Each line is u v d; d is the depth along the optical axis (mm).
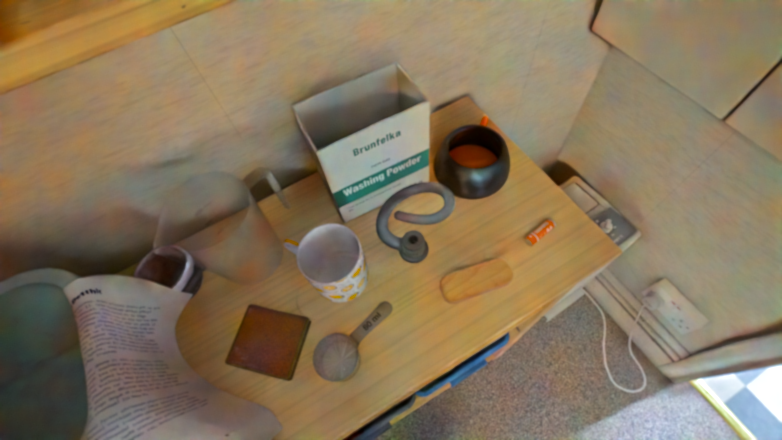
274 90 499
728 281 879
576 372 1261
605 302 1320
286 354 476
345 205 537
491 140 578
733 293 882
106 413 349
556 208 554
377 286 522
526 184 578
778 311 808
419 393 918
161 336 485
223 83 456
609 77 895
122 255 583
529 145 1034
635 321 1176
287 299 525
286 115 540
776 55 489
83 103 395
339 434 441
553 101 913
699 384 1208
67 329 495
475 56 649
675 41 588
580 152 1102
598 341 1300
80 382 492
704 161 791
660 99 810
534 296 496
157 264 521
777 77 499
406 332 489
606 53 867
